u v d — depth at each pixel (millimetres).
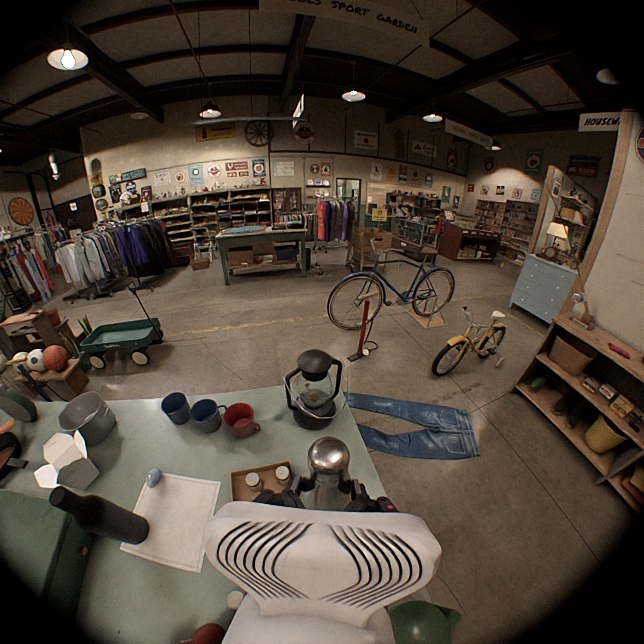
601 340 775
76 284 3225
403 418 1383
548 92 2074
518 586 391
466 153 6387
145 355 1802
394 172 6480
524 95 2529
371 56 2776
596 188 2691
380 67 3006
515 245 5384
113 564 234
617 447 650
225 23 1809
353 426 610
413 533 51
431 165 6500
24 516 187
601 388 779
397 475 1041
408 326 2427
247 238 3292
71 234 4010
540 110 2712
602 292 866
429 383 1653
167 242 4067
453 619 108
